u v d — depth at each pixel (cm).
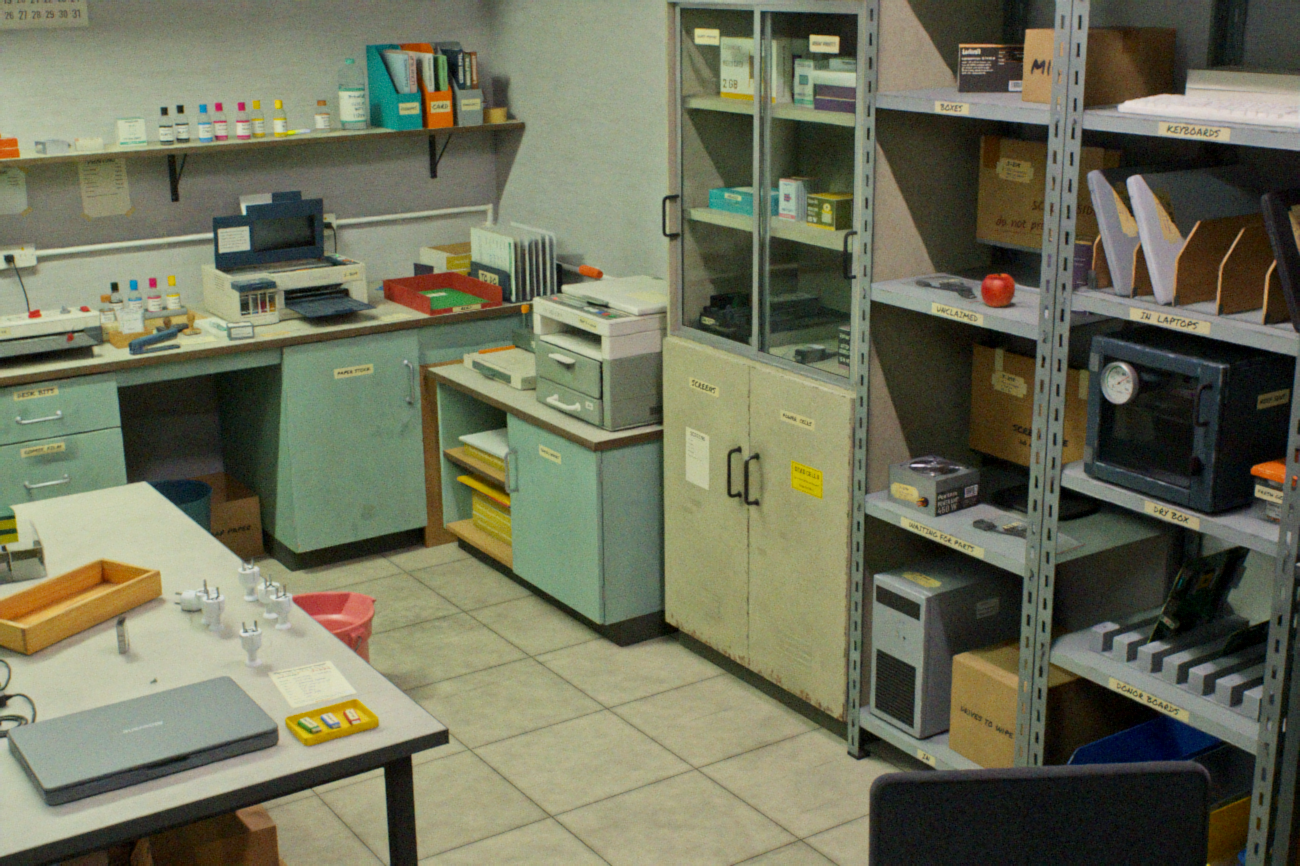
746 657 429.1
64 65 506.6
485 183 596.0
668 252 431.6
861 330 369.5
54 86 506.4
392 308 534.4
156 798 229.7
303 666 271.9
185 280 543.1
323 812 376.2
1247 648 323.5
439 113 554.2
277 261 533.9
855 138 363.2
